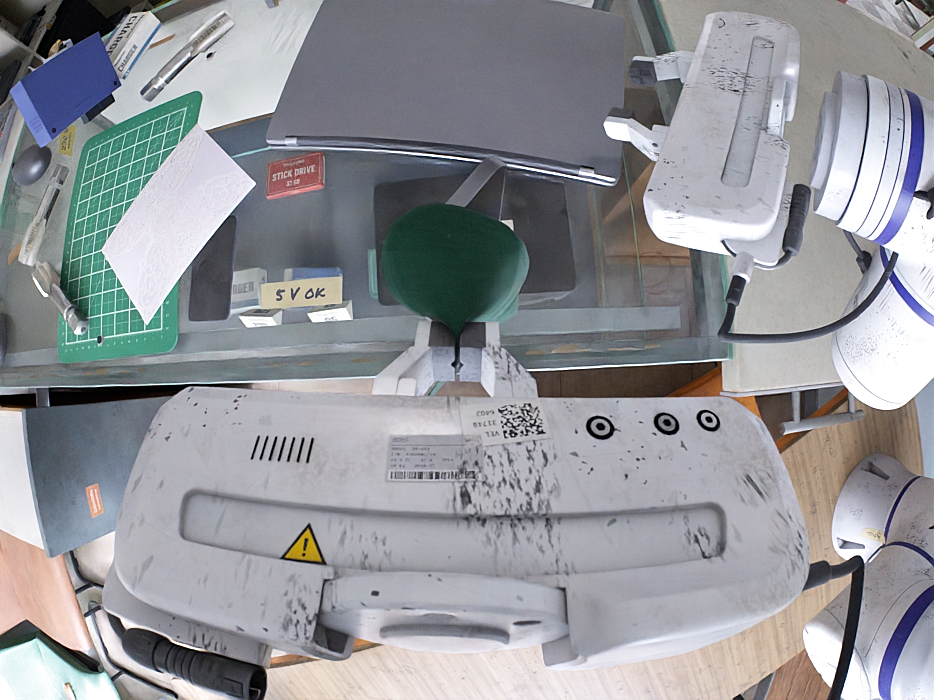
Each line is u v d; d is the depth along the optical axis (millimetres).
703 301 346
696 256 350
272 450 106
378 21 330
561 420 115
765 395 1259
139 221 342
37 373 363
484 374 157
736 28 194
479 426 114
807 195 171
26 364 364
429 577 71
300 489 98
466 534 94
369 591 71
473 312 159
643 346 343
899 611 240
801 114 334
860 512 451
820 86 333
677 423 114
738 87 188
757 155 177
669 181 199
